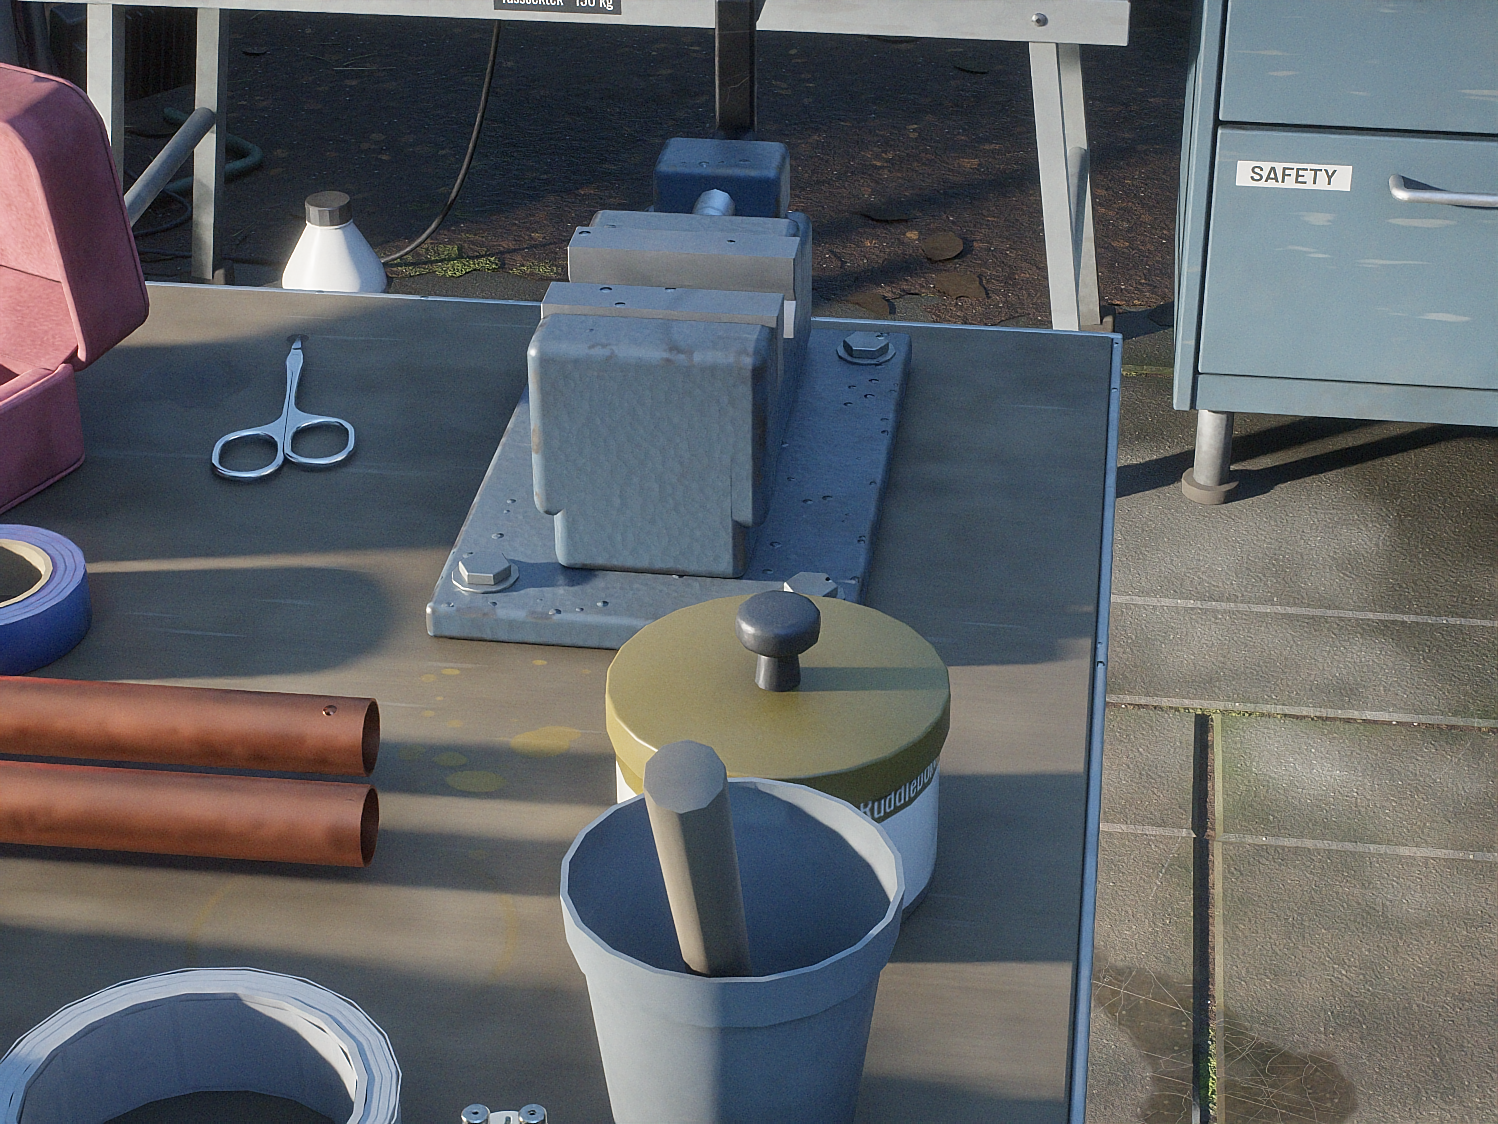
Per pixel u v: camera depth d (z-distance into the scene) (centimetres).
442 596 86.2
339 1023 66.1
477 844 77.2
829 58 359.3
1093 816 78.3
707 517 85.7
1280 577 247.3
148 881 75.8
